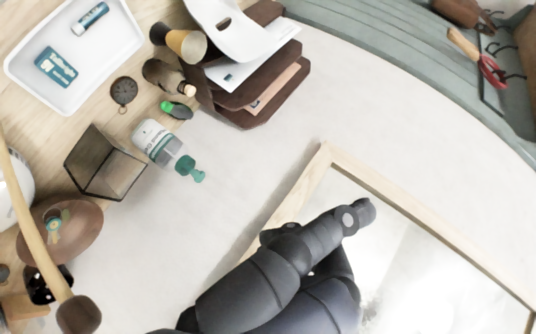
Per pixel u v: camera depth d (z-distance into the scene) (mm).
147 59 270
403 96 446
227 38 302
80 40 174
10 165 93
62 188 255
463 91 425
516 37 577
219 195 369
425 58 486
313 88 457
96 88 214
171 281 314
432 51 501
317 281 72
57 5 133
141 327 283
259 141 408
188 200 368
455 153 383
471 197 342
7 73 118
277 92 416
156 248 336
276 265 70
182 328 55
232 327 53
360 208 101
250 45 321
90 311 62
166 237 343
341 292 66
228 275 70
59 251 270
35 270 232
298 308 60
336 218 91
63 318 54
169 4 240
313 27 552
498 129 382
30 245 70
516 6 546
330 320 58
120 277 316
